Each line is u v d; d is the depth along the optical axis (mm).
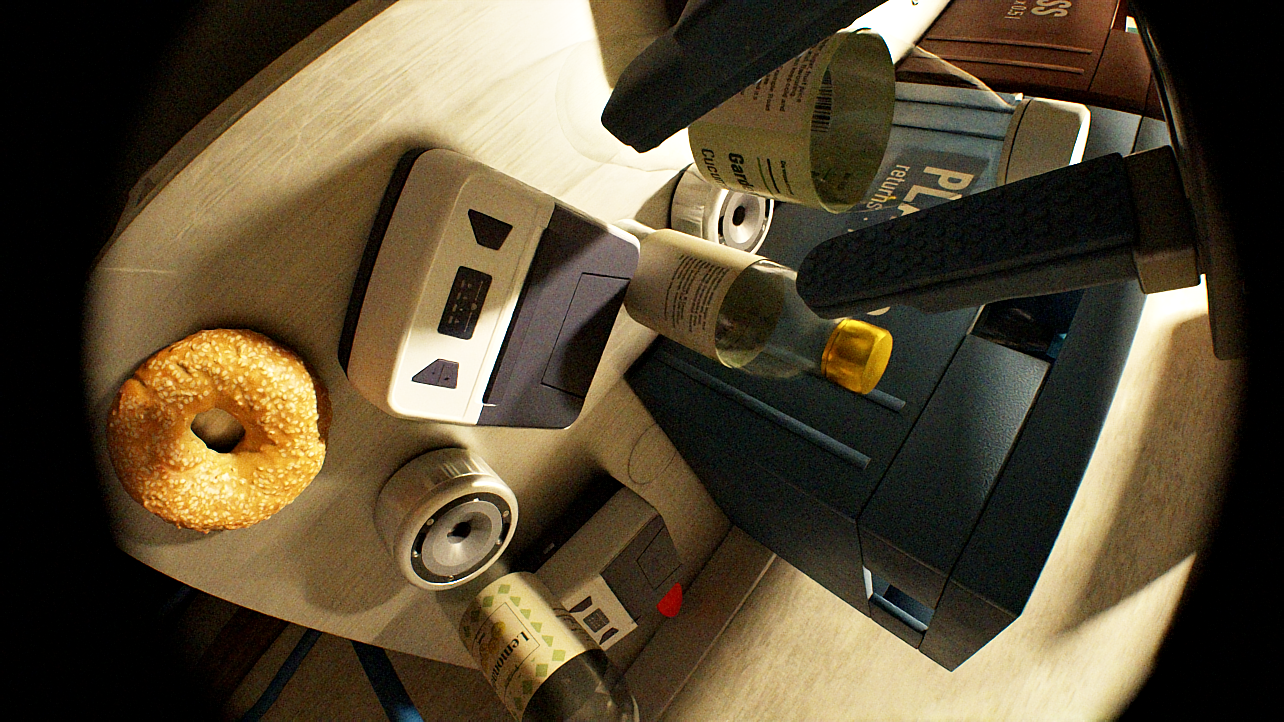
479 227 200
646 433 417
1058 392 255
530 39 236
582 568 342
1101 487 507
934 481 254
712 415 325
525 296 221
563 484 367
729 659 545
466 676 630
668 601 547
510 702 252
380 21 188
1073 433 241
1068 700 406
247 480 190
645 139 96
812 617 542
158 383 160
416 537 245
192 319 177
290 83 175
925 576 250
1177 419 509
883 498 258
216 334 175
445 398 214
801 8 64
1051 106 132
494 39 224
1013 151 137
